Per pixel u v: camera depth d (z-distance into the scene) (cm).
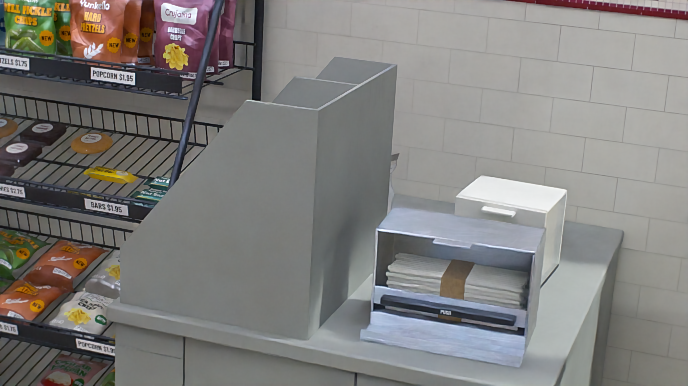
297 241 195.5
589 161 261.3
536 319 209.2
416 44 267.2
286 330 200.5
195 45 258.0
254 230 197.6
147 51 271.9
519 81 261.8
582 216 265.0
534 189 232.3
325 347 197.6
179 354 208.9
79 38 258.6
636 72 253.1
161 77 246.9
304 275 196.7
